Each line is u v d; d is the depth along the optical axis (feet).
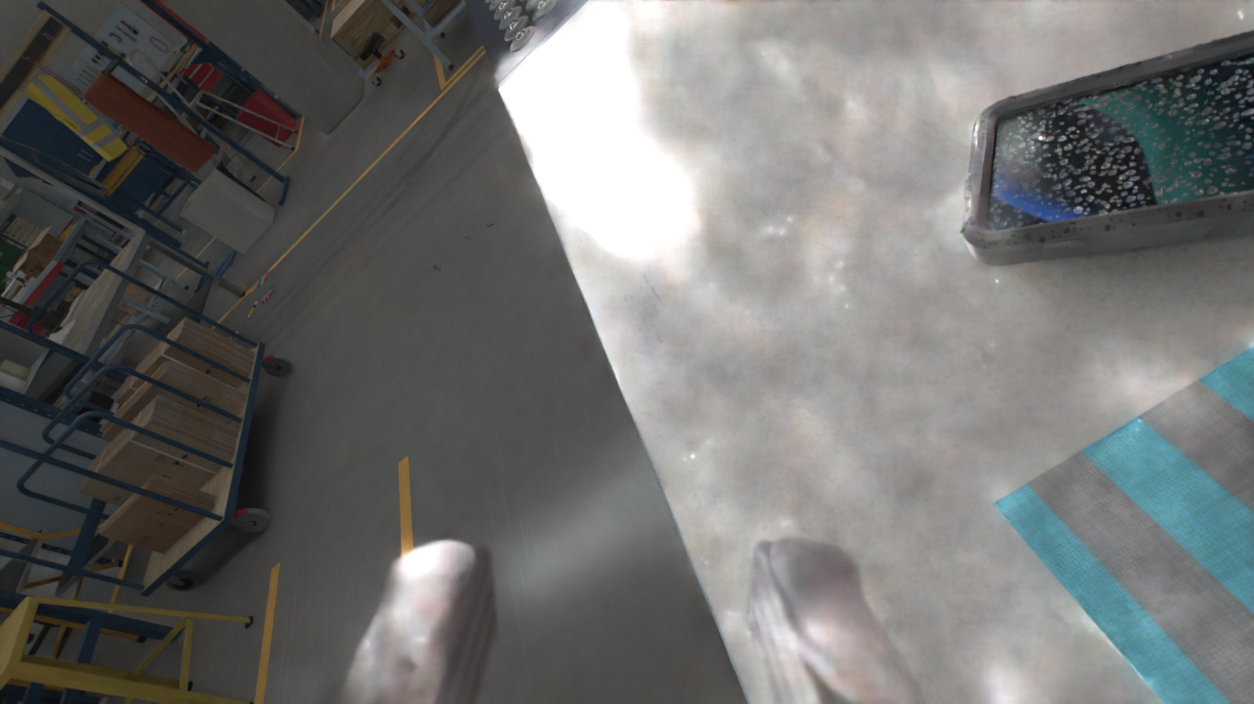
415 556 0.300
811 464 1.069
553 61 2.601
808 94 1.537
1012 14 1.278
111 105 15.350
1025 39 1.229
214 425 9.048
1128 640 0.728
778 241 1.362
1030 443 0.888
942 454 0.951
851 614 0.260
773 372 1.206
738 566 1.059
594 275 1.706
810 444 1.088
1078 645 0.755
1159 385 0.831
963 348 1.010
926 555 0.898
